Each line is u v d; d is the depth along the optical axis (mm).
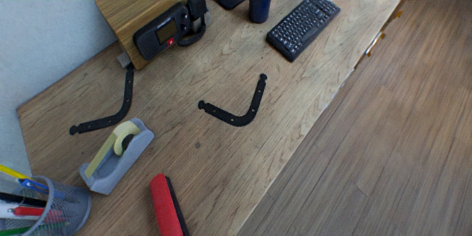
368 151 1175
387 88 1372
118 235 356
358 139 1211
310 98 475
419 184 1083
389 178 1102
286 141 428
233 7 631
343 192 1076
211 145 429
